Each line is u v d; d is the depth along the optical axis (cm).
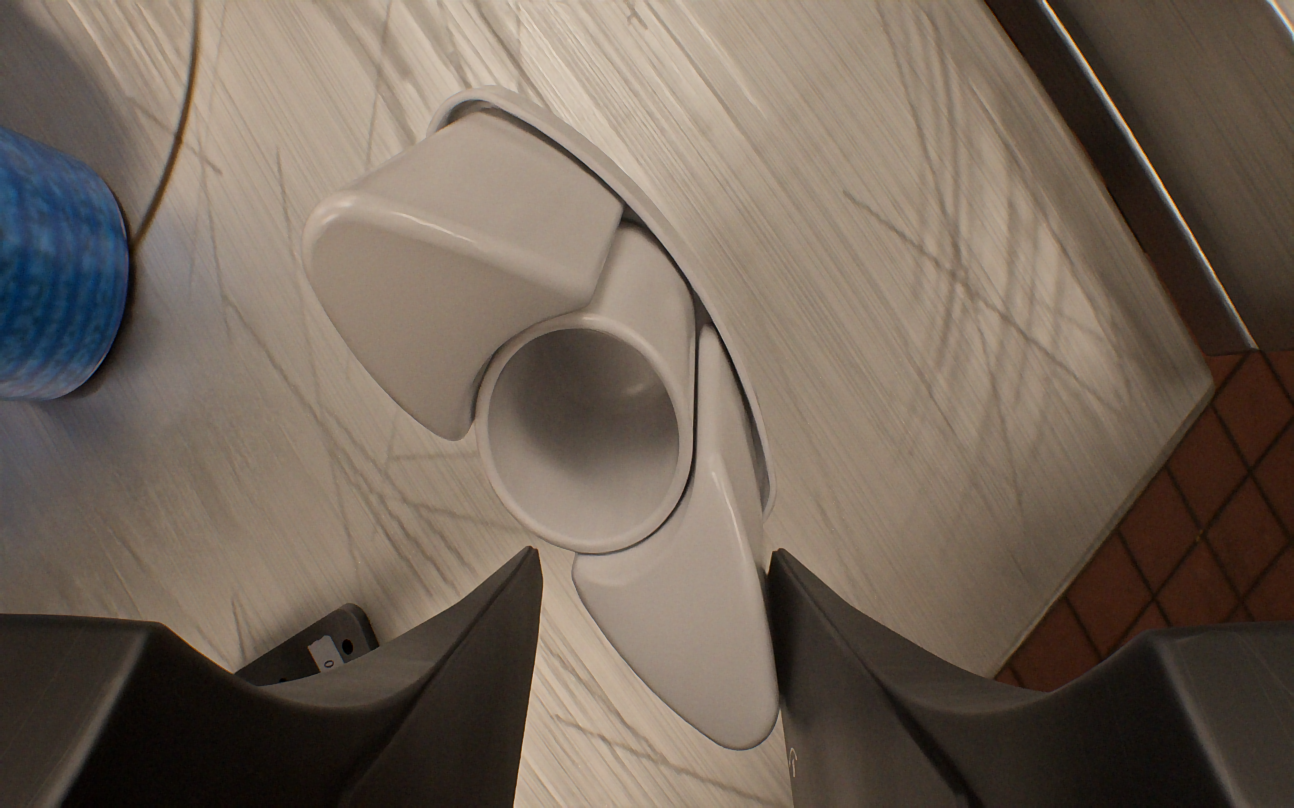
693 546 13.1
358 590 29.7
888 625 29.7
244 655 29.7
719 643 13.0
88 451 29.8
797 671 12.0
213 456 29.8
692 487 13.4
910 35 30.0
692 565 13.1
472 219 10.7
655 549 13.8
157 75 30.0
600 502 15.4
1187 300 32.4
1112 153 31.7
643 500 14.8
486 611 10.5
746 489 14.5
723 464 13.2
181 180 29.9
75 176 27.3
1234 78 23.5
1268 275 27.0
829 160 30.0
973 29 30.0
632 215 17.3
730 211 29.9
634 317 13.0
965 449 29.8
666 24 30.0
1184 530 119.6
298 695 6.4
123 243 29.1
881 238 29.9
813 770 10.9
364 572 29.7
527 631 13.2
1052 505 29.8
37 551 29.7
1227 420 119.9
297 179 29.9
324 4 30.0
